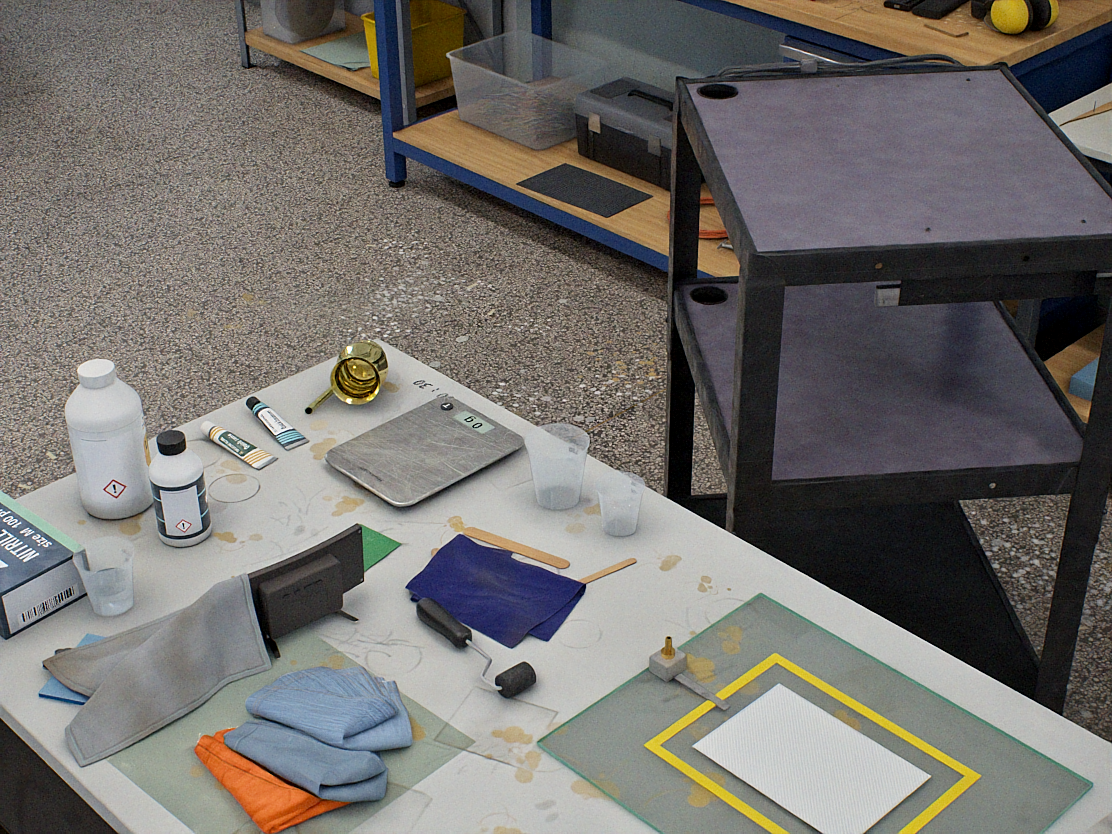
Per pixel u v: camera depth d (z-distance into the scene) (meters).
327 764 1.706
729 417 2.693
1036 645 3.245
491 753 1.787
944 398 2.734
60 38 6.175
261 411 2.334
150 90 5.731
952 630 2.983
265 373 4.141
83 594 2.017
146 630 1.961
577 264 4.610
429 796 1.735
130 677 1.814
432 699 1.859
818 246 2.347
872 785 1.732
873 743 1.784
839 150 2.622
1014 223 2.401
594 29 5.171
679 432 3.255
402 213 4.895
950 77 2.875
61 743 1.808
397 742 1.780
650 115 4.556
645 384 4.075
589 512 2.153
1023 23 3.439
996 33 3.497
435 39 5.364
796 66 2.868
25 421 3.970
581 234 4.765
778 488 2.524
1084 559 2.649
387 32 4.787
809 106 2.773
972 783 1.731
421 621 1.973
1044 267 2.367
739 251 2.393
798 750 1.776
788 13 3.660
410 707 1.849
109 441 2.087
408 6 5.150
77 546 1.996
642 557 2.072
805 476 2.551
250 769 1.730
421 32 5.310
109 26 6.278
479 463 2.218
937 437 2.638
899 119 2.723
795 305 3.002
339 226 4.828
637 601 2.000
